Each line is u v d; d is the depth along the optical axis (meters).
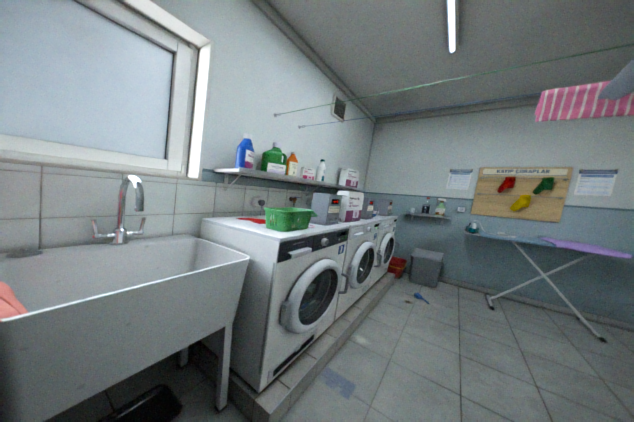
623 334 1.653
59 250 0.706
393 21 1.320
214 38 1.047
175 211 1.029
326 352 1.088
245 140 1.141
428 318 1.653
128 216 0.884
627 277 1.731
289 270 0.843
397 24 1.340
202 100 1.077
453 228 2.405
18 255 0.624
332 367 1.107
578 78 1.723
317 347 1.109
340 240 1.180
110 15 0.821
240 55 1.172
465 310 1.828
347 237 1.254
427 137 2.561
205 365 1.003
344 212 1.348
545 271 1.994
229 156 1.222
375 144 2.920
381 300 1.885
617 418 0.954
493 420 0.899
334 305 1.280
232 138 1.218
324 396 0.945
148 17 0.916
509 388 1.067
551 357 1.322
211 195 1.165
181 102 1.065
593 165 1.837
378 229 1.759
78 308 0.432
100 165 0.881
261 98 1.334
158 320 0.570
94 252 0.730
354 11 1.271
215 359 0.979
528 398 1.019
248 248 0.864
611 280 1.777
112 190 0.829
